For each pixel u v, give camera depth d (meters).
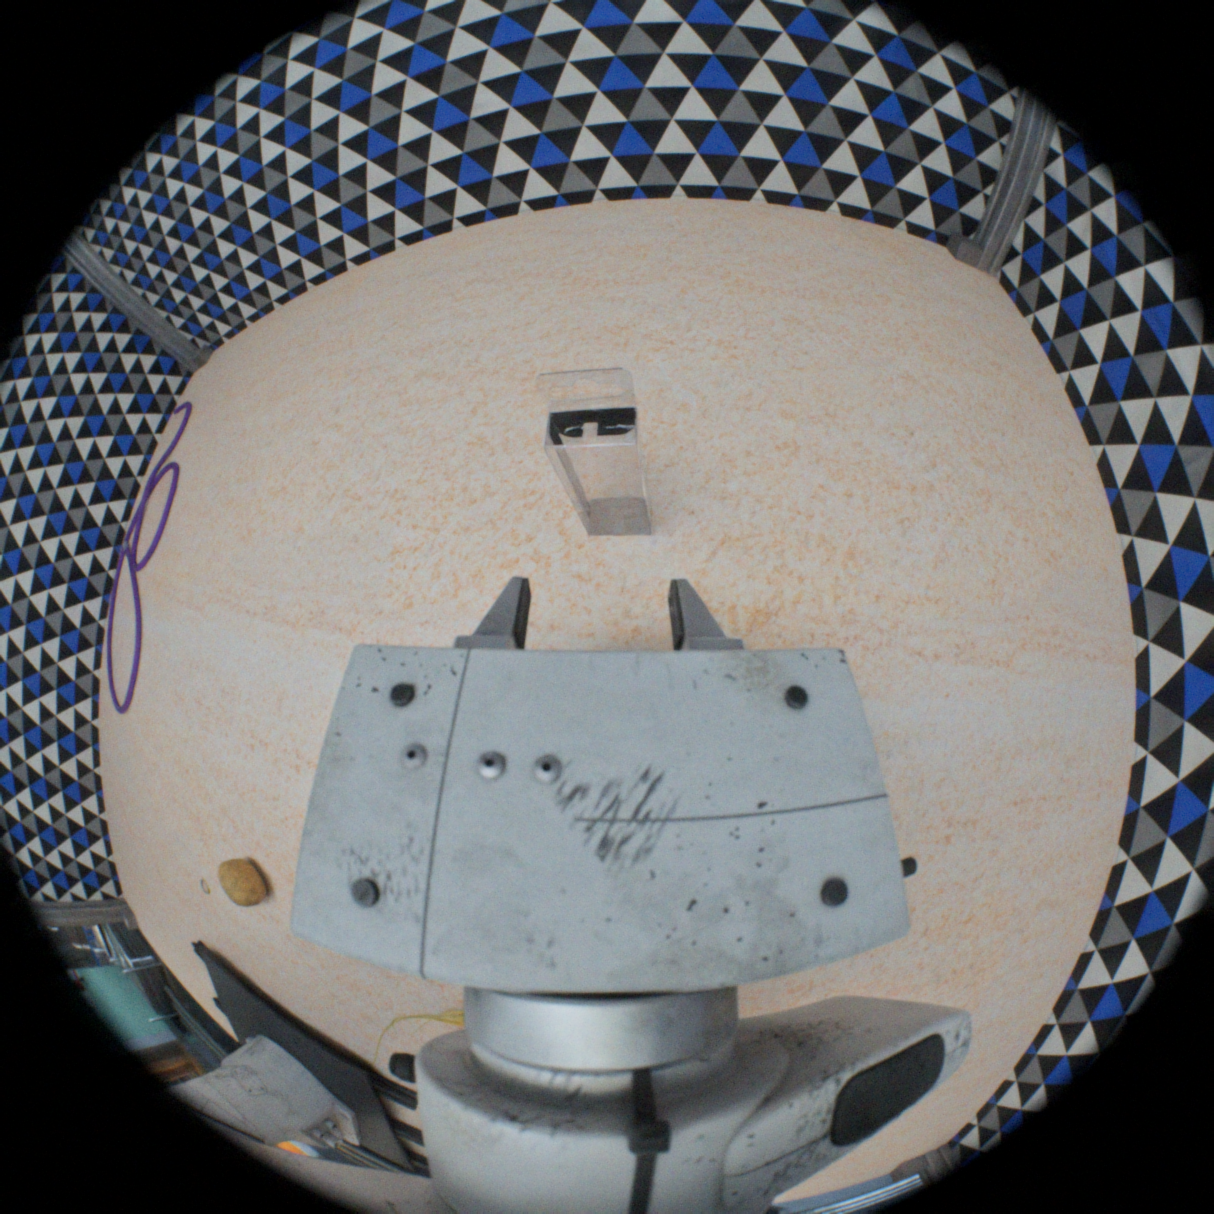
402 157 0.270
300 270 0.415
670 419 0.283
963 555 0.231
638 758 0.086
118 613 0.384
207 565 0.336
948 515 0.239
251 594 0.310
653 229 0.352
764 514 0.257
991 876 0.173
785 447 0.266
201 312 0.402
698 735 0.090
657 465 0.275
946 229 0.281
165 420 0.486
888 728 0.216
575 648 0.255
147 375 0.391
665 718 0.092
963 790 0.196
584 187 0.361
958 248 0.283
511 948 0.059
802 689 0.095
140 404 0.400
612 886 0.069
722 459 0.270
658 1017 0.050
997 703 0.204
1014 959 0.140
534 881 0.068
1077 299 0.157
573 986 0.055
